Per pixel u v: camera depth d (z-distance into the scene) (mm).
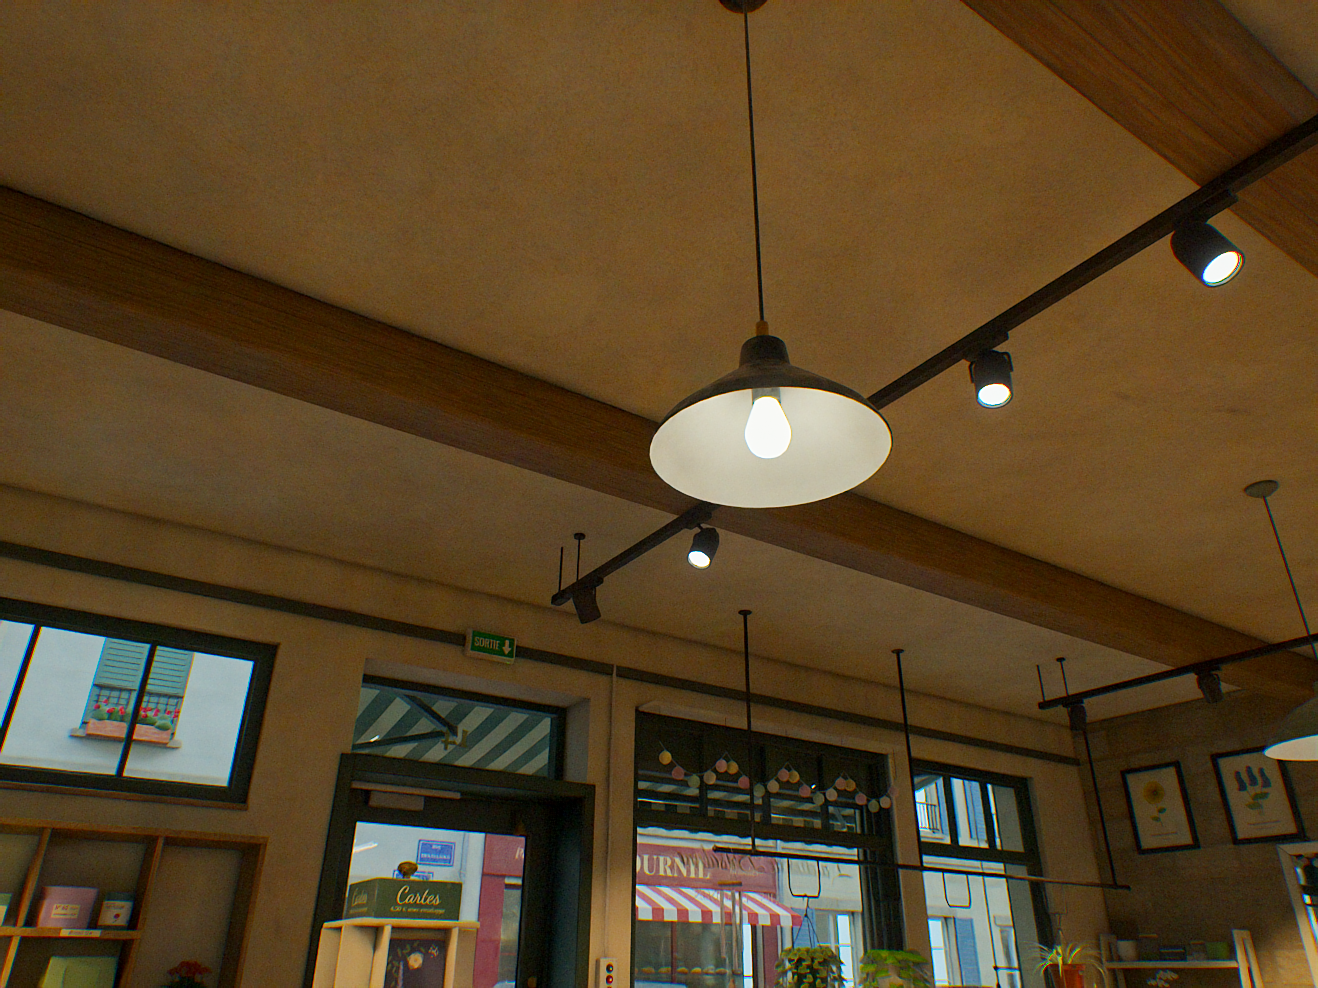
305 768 3464
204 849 3155
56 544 3284
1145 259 2209
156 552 3459
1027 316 2034
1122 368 2602
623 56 1733
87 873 2952
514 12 1656
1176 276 2261
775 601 4221
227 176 2000
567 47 1717
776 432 1163
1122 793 5842
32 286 2018
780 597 4176
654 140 1906
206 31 1693
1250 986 4854
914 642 4717
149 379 2684
